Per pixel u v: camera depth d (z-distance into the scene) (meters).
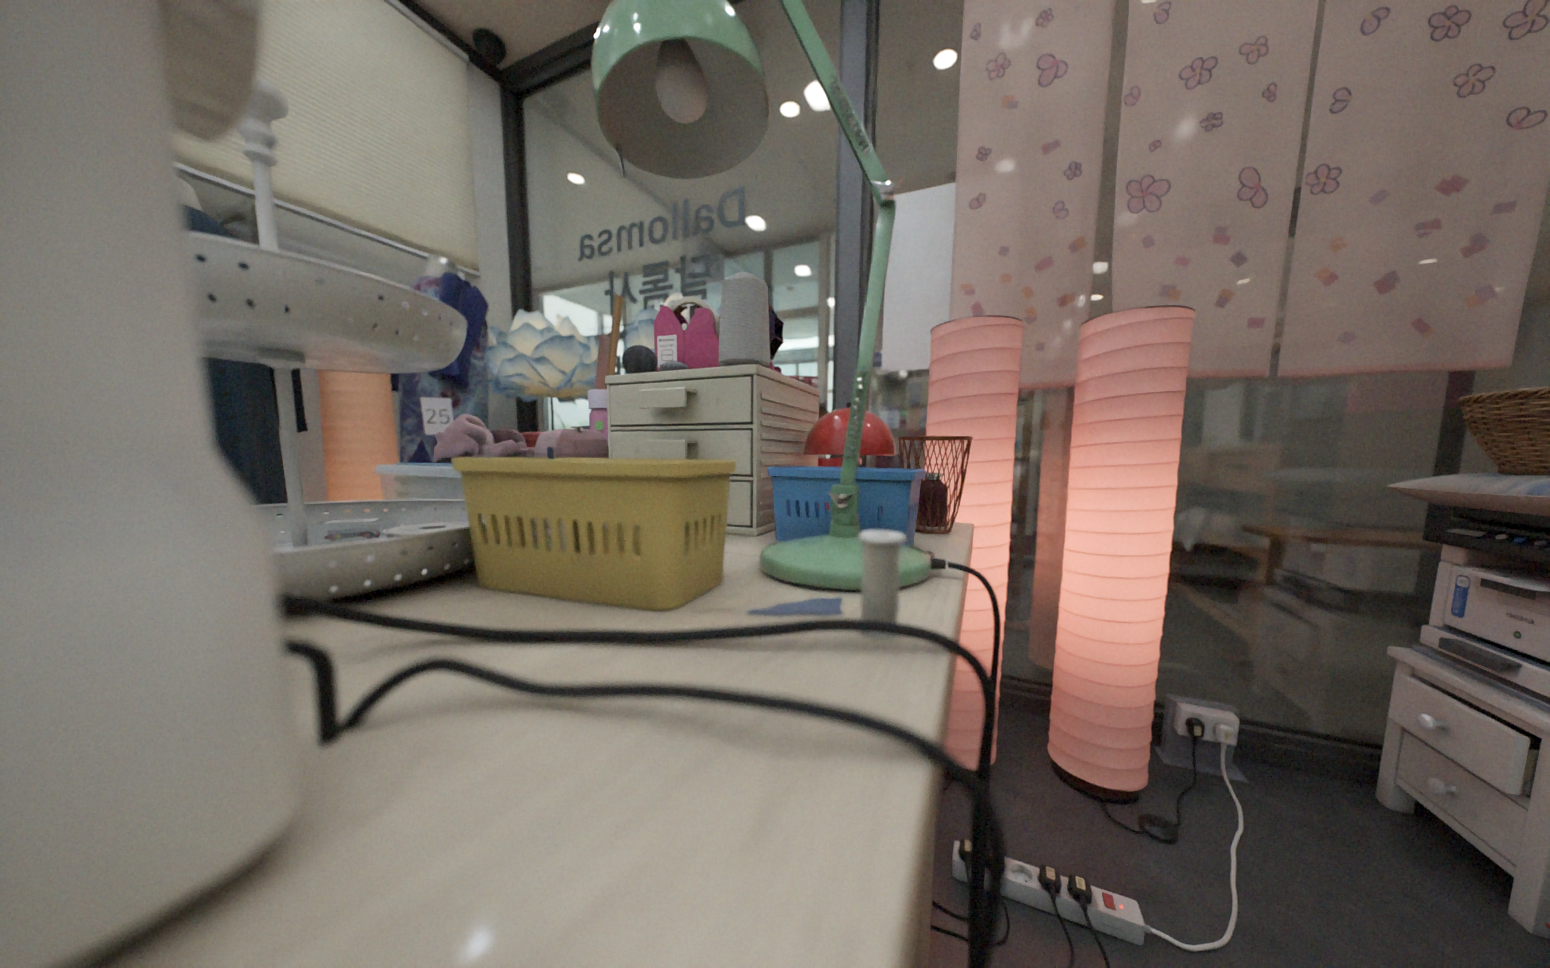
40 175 0.089
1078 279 1.293
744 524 0.552
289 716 0.111
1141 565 1.027
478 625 0.259
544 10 1.879
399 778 0.138
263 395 1.353
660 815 0.125
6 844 0.074
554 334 1.771
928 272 1.530
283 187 1.525
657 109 0.448
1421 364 1.054
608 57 0.338
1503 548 0.893
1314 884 0.897
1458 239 1.013
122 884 0.085
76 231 0.092
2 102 0.085
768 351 0.563
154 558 0.086
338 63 1.635
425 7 1.872
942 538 0.549
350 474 1.603
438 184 1.946
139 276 0.100
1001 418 1.061
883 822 0.123
